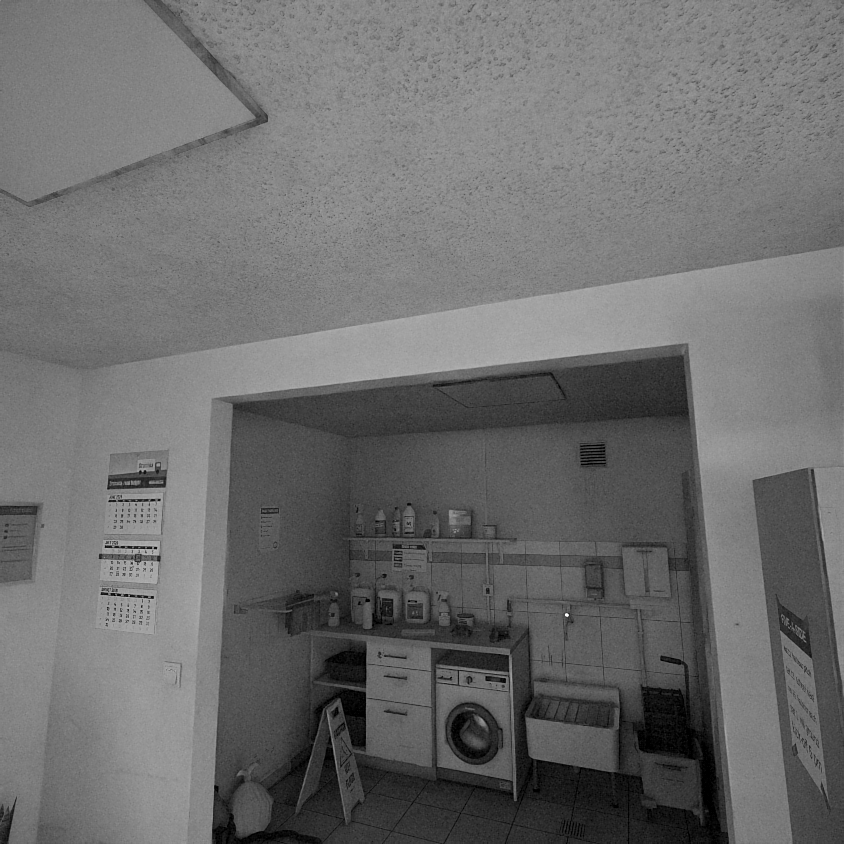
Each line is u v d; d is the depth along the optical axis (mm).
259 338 1897
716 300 1354
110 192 1024
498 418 3618
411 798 3103
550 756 3128
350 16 663
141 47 690
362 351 1750
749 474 1270
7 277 1388
